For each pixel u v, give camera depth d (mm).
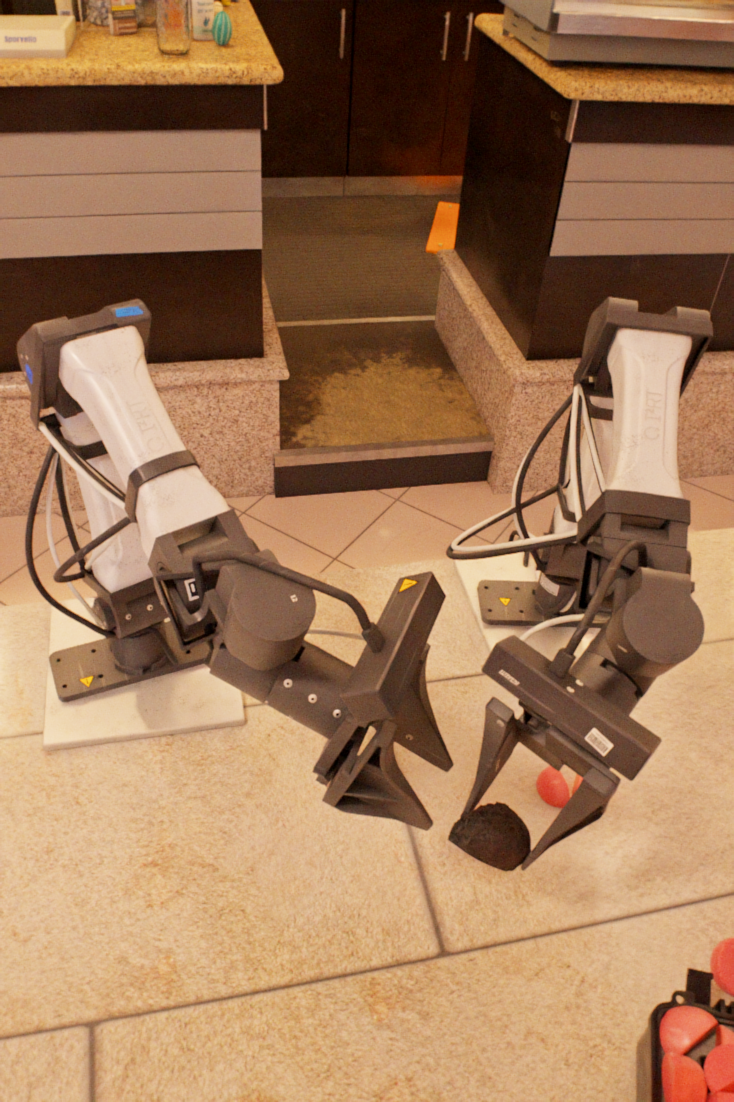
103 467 809
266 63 1705
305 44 3262
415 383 2654
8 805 872
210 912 806
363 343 2813
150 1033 725
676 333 758
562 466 984
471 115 2470
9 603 2073
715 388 2407
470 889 840
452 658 1057
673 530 694
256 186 1878
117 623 891
